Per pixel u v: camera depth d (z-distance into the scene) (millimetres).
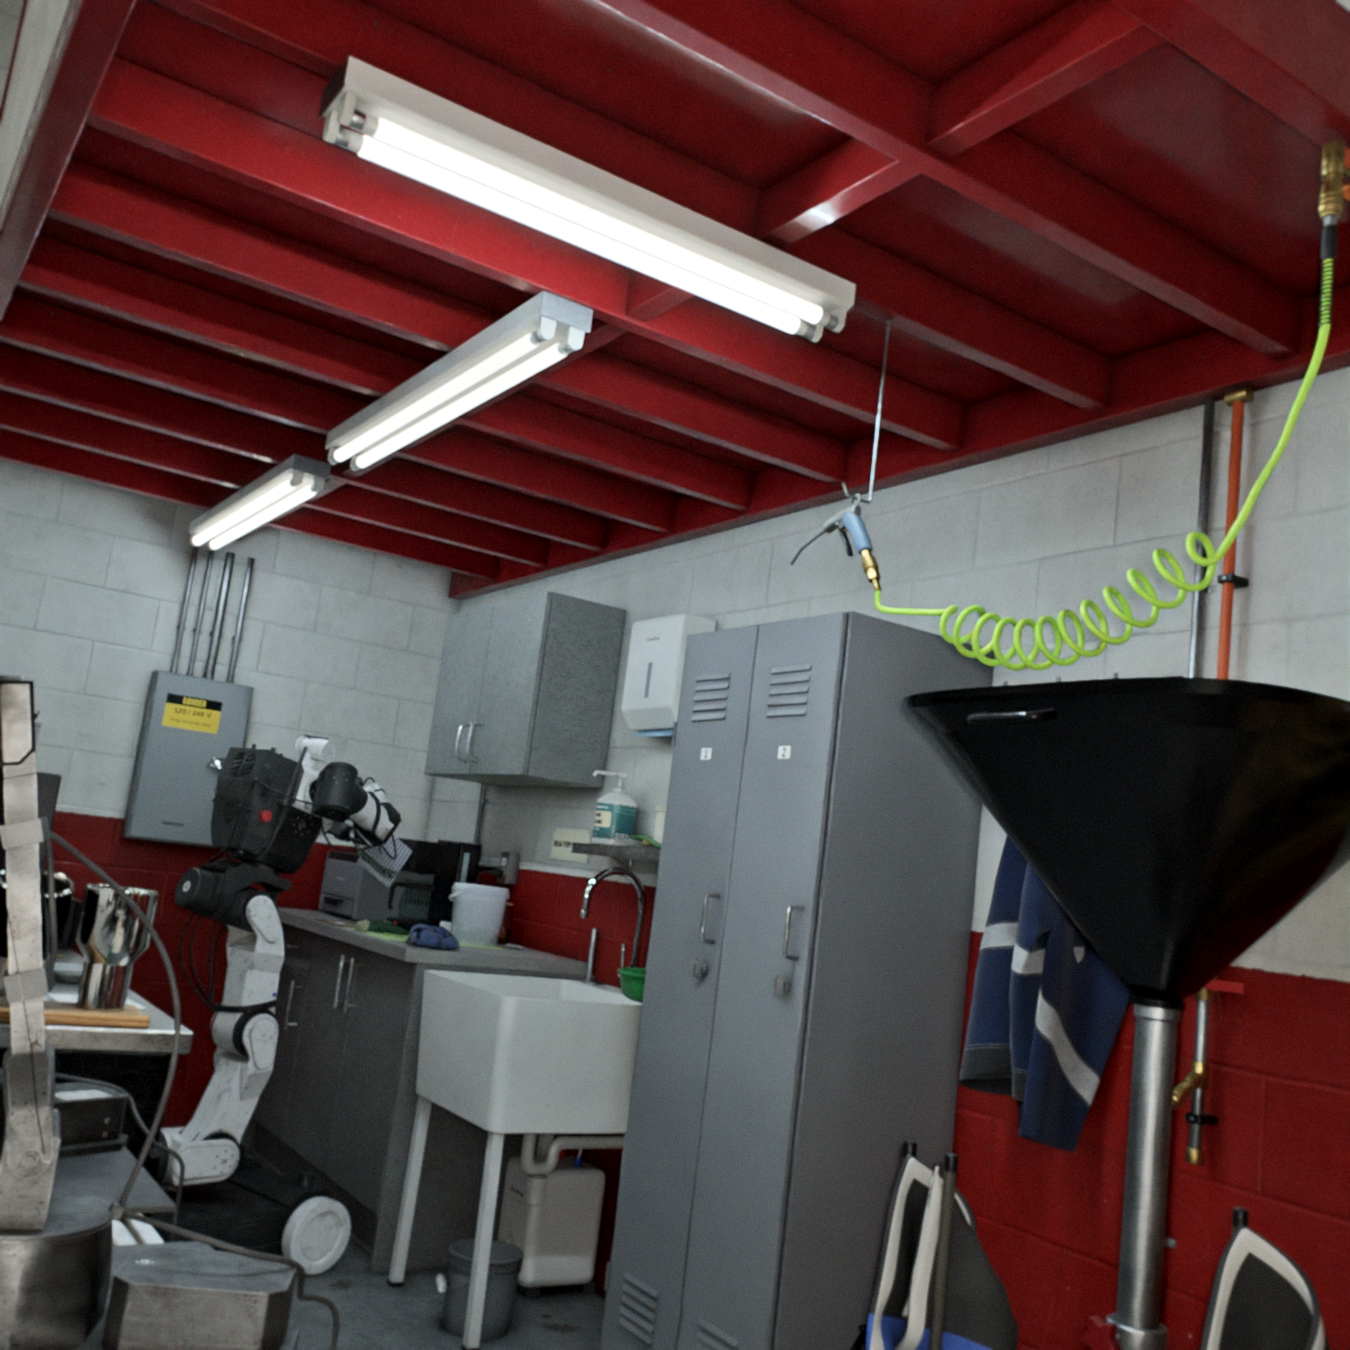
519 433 3409
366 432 3383
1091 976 2532
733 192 2242
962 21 1780
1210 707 1614
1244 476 2518
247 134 2216
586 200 2068
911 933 2780
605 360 3071
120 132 2128
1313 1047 2201
